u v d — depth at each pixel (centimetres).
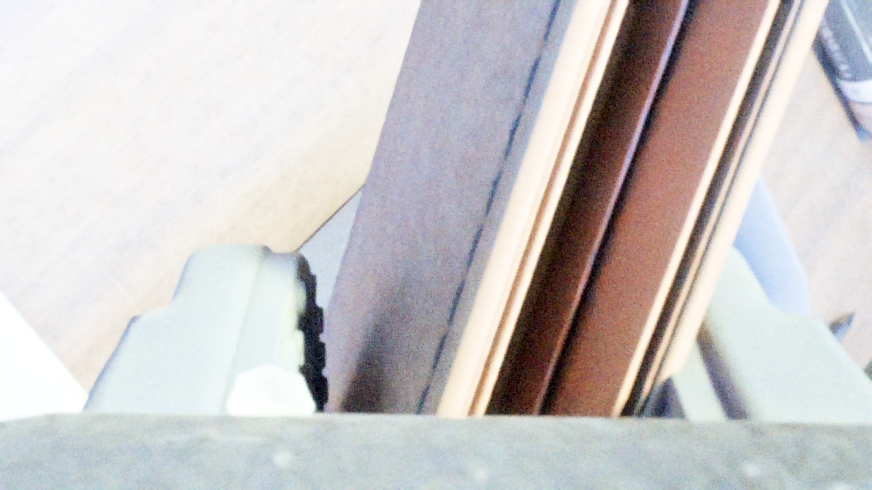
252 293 8.4
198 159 41.0
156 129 40.0
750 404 6.6
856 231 65.2
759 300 7.9
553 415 8.5
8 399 37.5
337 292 14.5
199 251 9.3
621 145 8.3
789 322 7.5
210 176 41.3
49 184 37.9
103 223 39.1
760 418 6.5
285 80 42.9
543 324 9.0
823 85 62.6
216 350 7.6
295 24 43.0
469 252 7.4
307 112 43.5
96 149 38.8
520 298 7.1
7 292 37.3
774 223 37.8
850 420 6.5
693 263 7.0
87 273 38.9
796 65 6.6
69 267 38.5
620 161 8.2
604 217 8.2
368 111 45.2
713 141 6.9
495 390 9.9
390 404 8.5
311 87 43.6
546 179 6.9
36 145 37.6
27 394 37.8
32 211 37.6
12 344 37.4
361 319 10.9
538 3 7.4
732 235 6.9
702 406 6.8
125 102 39.3
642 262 7.5
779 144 60.6
